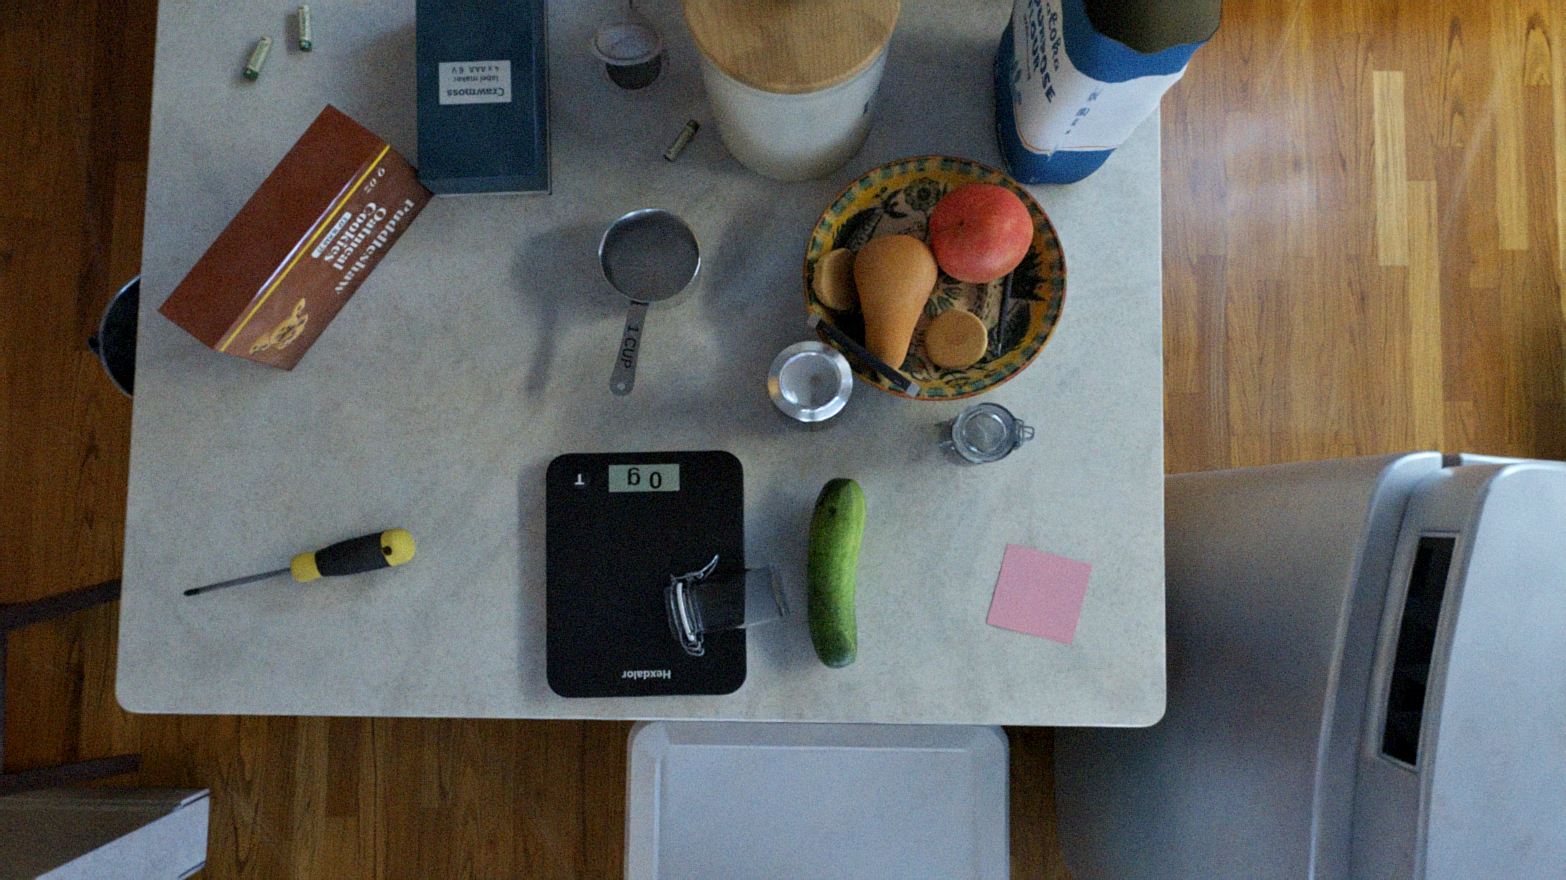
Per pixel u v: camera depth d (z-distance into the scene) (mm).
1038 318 777
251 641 802
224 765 1688
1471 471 784
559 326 820
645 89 809
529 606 804
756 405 815
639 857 1302
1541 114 1766
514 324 820
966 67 835
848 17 635
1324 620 859
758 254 824
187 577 806
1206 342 1737
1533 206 1754
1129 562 806
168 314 709
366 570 783
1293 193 1756
